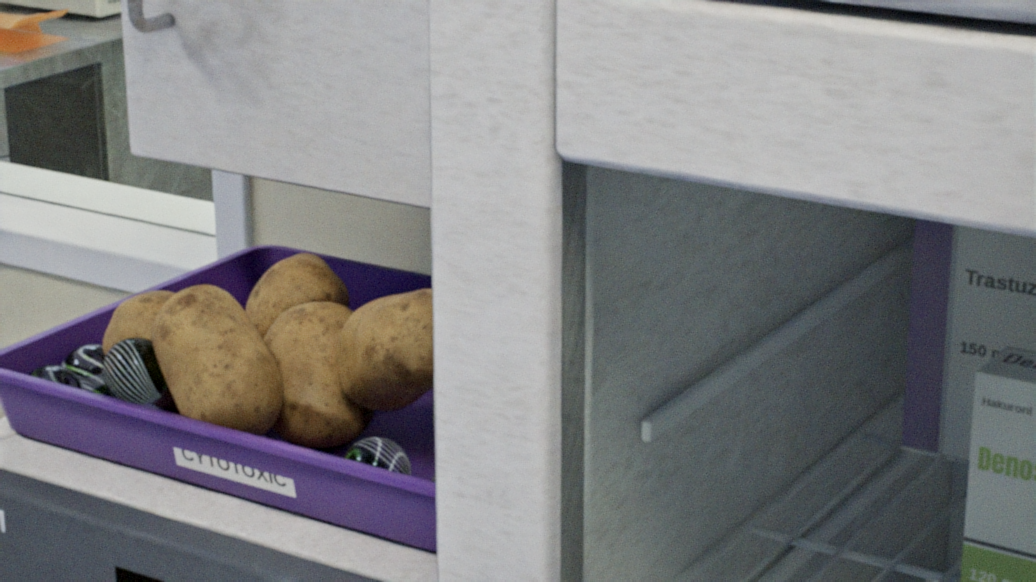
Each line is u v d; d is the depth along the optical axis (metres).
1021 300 1.122
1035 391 0.951
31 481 1.263
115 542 1.207
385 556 1.165
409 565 1.155
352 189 1.341
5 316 1.946
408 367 1.206
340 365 1.258
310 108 1.340
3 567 1.268
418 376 1.213
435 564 1.156
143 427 1.250
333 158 1.342
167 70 1.397
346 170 1.339
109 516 1.216
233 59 1.363
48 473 1.274
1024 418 0.958
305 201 1.709
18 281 1.923
